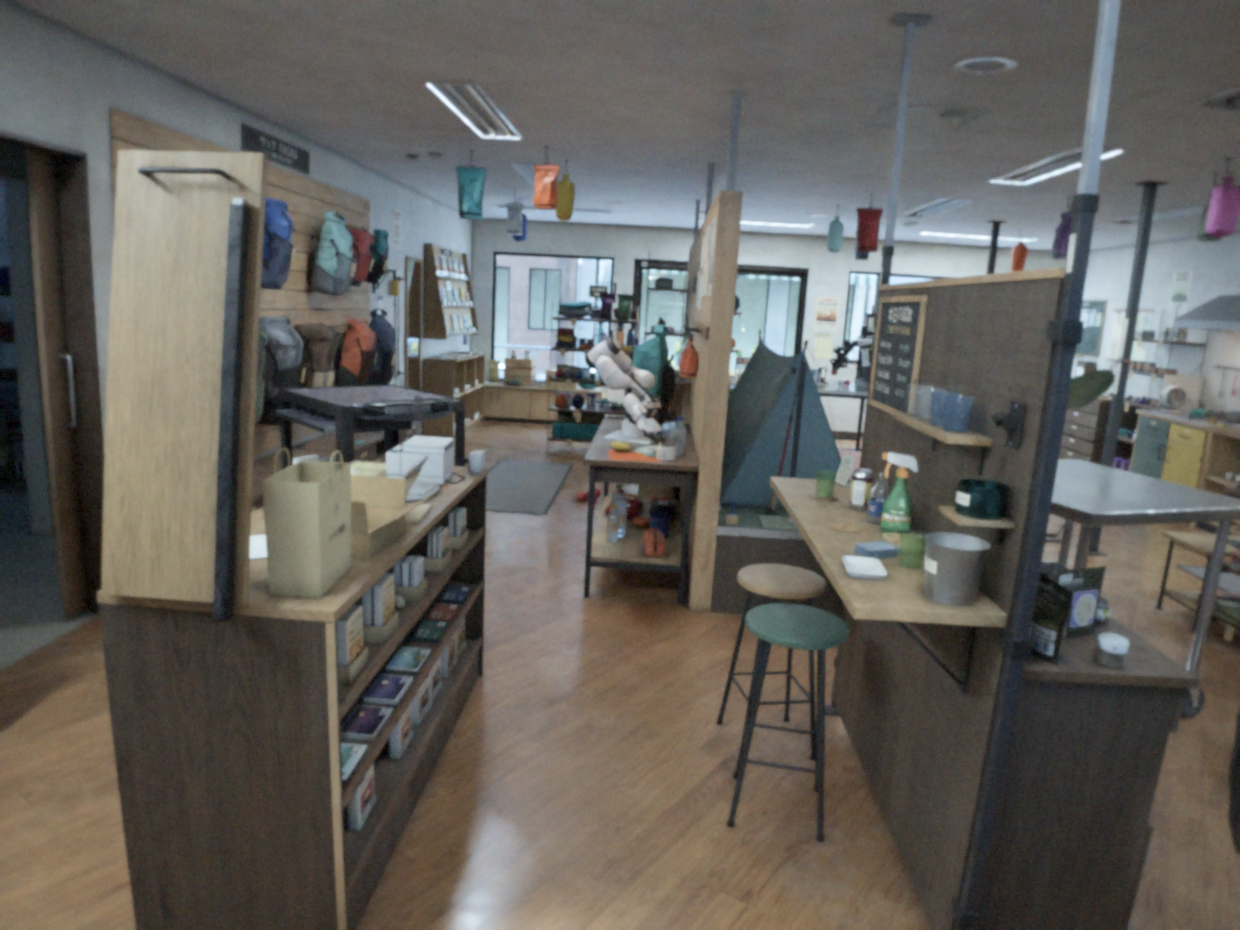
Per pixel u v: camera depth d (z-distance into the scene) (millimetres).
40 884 1941
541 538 5203
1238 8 2267
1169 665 1709
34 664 3085
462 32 3016
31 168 3114
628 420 4656
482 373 9858
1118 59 2819
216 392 1586
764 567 2843
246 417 1586
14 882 1938
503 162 5904
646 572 4647
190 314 1581
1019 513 1619
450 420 8463
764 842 2306
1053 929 1798
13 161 4167
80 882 1962
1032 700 1687
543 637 3666
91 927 1822
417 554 2668
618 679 3292
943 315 2129
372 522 2198
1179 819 2473
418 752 2364
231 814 1734
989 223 7678
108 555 1611
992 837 1757
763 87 3556
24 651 3187
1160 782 2684
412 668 2376
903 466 2176
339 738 1692
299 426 5451
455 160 5910
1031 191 5729
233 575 1596
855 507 2477
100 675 3040
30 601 3691
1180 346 7589
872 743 2520
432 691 2694
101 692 2913
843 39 2860
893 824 2257
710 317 3884
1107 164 4607
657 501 5079
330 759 1692
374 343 6024
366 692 2214
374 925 1909
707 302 4199
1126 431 7970
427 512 2397
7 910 1845
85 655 3195
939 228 8372
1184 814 2500
